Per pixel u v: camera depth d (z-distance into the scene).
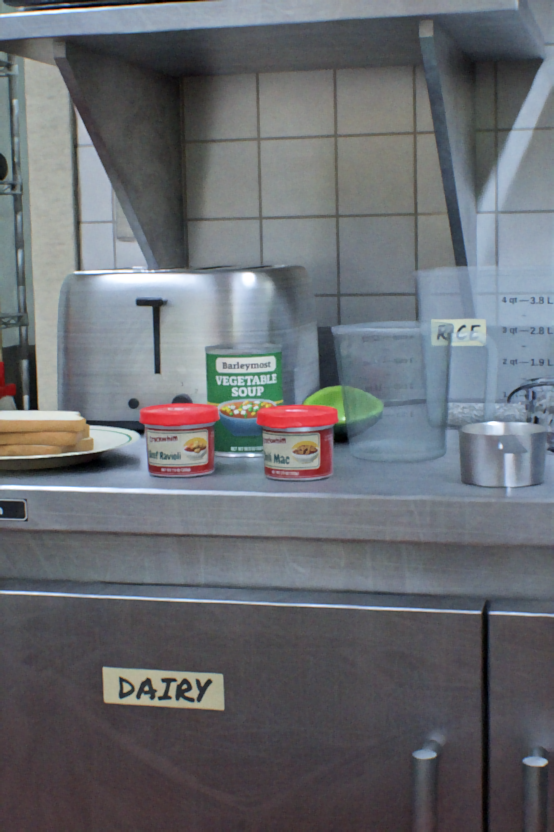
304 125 2.003
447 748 1.301
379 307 2.010
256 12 1.536
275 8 1.531
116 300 1.672
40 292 2.111
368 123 1.981
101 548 1.415
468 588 1.330
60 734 1.394
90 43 1.650
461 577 1.331
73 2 1.626
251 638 1.333
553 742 1.276
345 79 1.981
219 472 1.408
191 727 1.359
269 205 2.029
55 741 1.396
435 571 1.336
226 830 1.364
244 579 1.383
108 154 1.764
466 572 1.329
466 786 1.301
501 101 1.933
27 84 2.075
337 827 1.336
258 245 2.040
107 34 1.582
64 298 1.705
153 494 1.325
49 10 1.668
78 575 1.425
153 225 1.930
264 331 1.648
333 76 1.984
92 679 1.378
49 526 1.354
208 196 2.049
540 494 1.254
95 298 1.680
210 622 1.341
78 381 1.697
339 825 1.336
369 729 1.317
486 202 1.955
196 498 1.315
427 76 1.576
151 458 1.390
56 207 2.088
